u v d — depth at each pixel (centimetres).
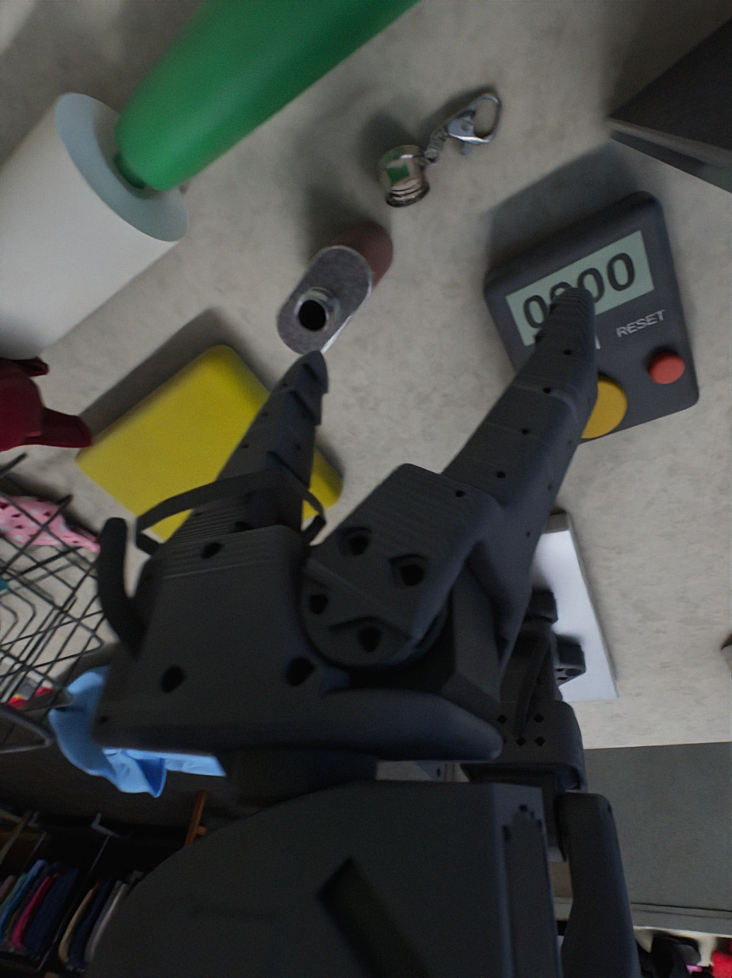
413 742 5.6
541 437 8.1
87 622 43.4
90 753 48.0
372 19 12.4
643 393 18.3
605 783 124.9
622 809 119.1
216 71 13.2
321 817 5.8
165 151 14.8
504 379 21.5
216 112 13.9
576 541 26.6
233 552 7.7
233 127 14.5
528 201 17.0
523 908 5.4
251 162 17.7
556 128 15.6
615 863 17.4
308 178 17.7
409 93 15.7
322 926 5.3
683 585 27.7
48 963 418.9
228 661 6.5
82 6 15.7
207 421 23.2
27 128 18.3
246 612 6.8
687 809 112.6
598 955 16.1
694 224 16.6
